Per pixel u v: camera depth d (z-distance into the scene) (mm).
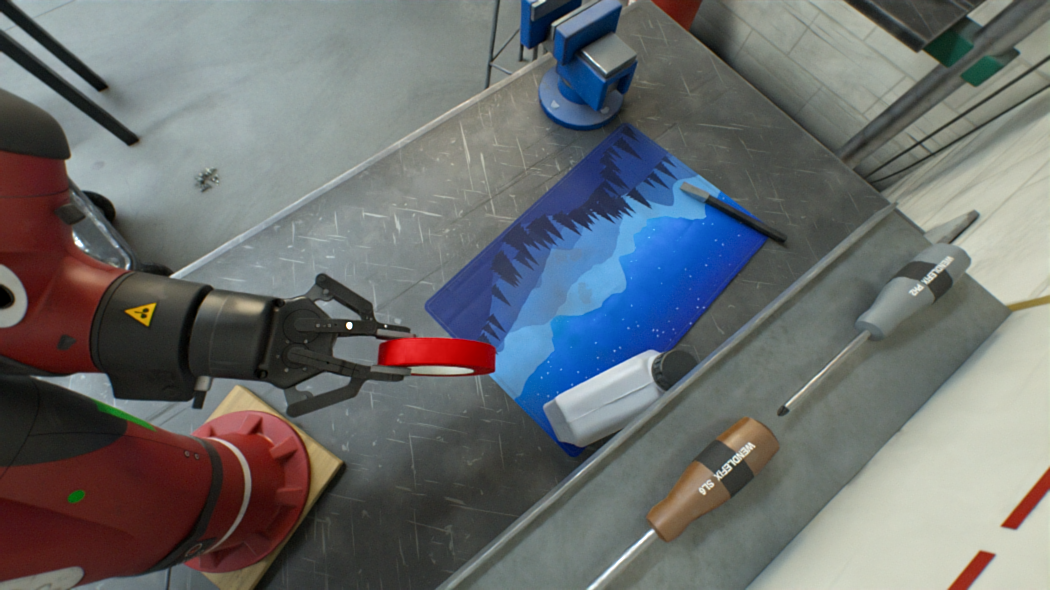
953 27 918
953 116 1444
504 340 661
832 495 285
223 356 320
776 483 287
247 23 2087
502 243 715
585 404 425
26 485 299
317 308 373
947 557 195
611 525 279
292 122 1895
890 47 1473
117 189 1782
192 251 1691
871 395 307
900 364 314
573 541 276
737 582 269
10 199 258
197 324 313
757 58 1877
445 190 751
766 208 741
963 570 185
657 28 877
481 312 676
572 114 779
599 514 281
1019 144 866
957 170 1070
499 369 646
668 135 791
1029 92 1267
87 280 295
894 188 1582
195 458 427
